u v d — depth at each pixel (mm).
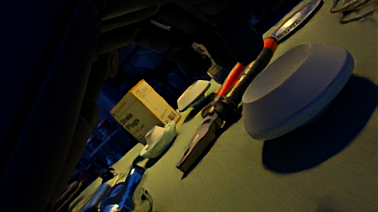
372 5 239
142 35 134
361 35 210
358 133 130
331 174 123
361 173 111
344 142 132
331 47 160
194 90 469
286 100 146
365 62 175
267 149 185
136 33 132
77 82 53
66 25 50
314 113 140
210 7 86
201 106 487
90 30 55
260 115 158
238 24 91
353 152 123
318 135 153
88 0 54
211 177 220
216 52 133
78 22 52
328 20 304
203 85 474
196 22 126
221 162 227
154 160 439
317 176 129
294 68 191
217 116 290
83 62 54
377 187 101
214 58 136
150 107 526
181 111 481
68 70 50
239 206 159
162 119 529
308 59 150
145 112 527
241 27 91
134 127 562
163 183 306
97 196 330
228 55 132
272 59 360
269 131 153
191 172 264
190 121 459
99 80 130
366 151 118
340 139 136
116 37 124
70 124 52
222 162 226
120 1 62
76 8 51
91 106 119
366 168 111
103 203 237
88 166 4760
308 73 145
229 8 86
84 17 53
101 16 63
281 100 148
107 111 4512
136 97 517
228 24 91
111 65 141
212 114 311
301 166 143
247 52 95
